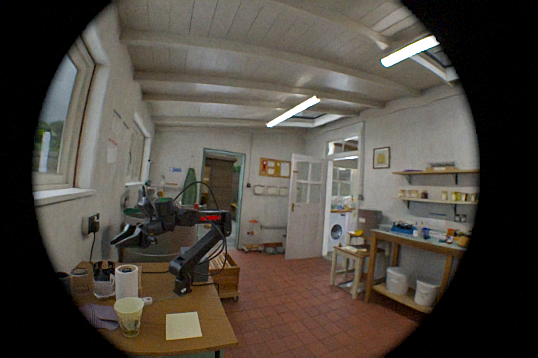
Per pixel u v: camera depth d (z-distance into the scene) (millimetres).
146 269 869
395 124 2593
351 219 4274
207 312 617
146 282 754
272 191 4155
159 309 595
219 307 653
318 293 2351
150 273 837
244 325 1687
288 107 2658
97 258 1077
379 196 2745
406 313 1816
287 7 923
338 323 1753
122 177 1584
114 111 1190
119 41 1031
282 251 3871
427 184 2141
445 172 1808
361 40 1311
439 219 1961
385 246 2559
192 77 1714
